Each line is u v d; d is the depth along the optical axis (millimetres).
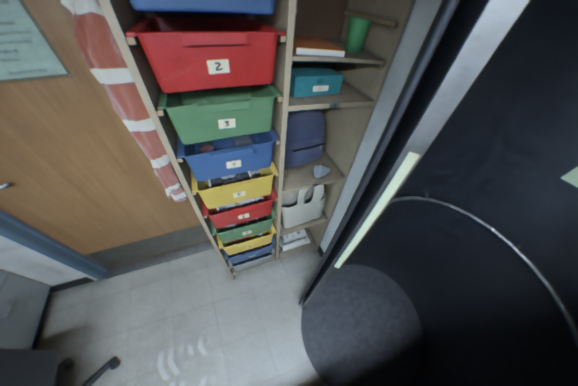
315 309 1420
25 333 947
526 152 643
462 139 692
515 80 518
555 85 499
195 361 1129
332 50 536
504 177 732
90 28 357
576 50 435
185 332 1226
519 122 598
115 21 308
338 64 830
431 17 467
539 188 668
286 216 1149
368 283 1587
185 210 1302
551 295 645
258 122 605
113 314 1225
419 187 911
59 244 1036
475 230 929
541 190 666
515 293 803
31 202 814
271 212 1073
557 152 588
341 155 1008
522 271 780
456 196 896
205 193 725
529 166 660
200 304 1354
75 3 329
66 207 912
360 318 1403
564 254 645
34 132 640
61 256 1044
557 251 664
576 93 489
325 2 653
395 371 1193
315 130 931
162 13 516
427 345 1261
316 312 1407
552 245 677
